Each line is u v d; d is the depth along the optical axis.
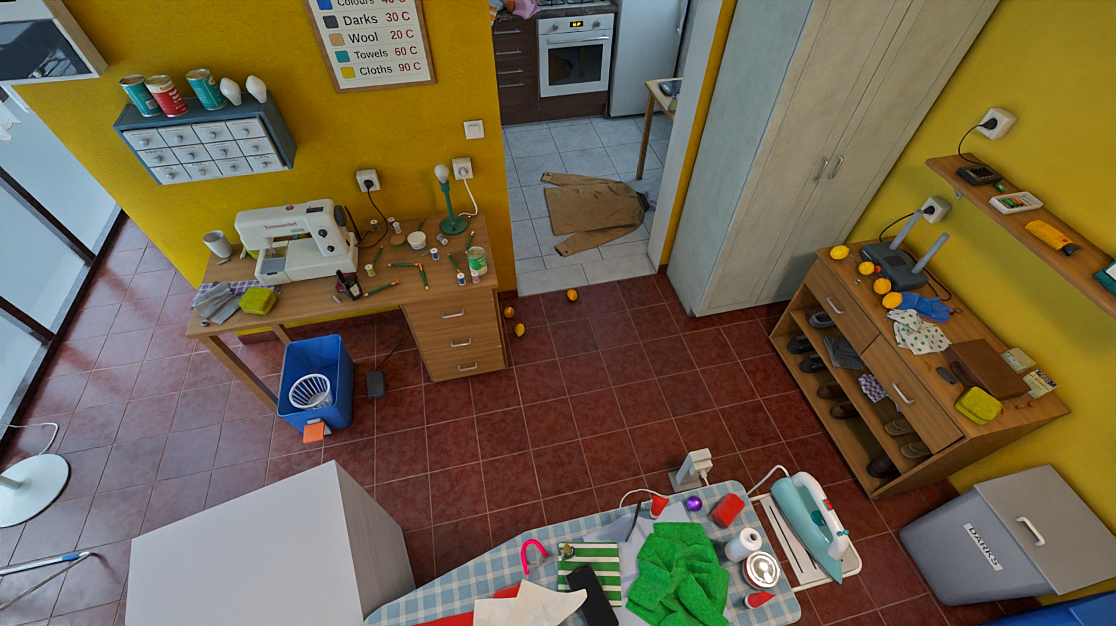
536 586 1.209
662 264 3.075
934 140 1.996
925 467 1.870
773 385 2.611
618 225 3.411
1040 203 1.642
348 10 1.609
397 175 2.142
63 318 2.781
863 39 1.649
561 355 2.717
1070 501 1.670
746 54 1.893
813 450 2.381
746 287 2.677
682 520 1.320
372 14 1.634
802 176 2.098
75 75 1.513
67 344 2.722
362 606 1.265
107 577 1.994
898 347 1.843
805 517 1.268
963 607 1.965
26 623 1.892
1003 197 1.670
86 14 1.470
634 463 2.328
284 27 1.615
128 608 1.243
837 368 2.304
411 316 2.080
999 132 1.717
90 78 1.597
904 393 1.861
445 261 2.104
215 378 2.595
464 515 2.166
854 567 1.261
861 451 2.300
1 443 2.314
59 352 2.687
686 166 2.494
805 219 2.334
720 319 2.895
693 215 2.595
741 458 2.352
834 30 1.597
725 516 1.276
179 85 1.674
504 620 1.163
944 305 1.972
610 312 2.918
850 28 1.605
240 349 2.715
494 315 2.210
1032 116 1.644
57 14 1.404
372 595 1.382
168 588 1.272
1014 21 1.645
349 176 2.091
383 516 1.873
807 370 2.556
